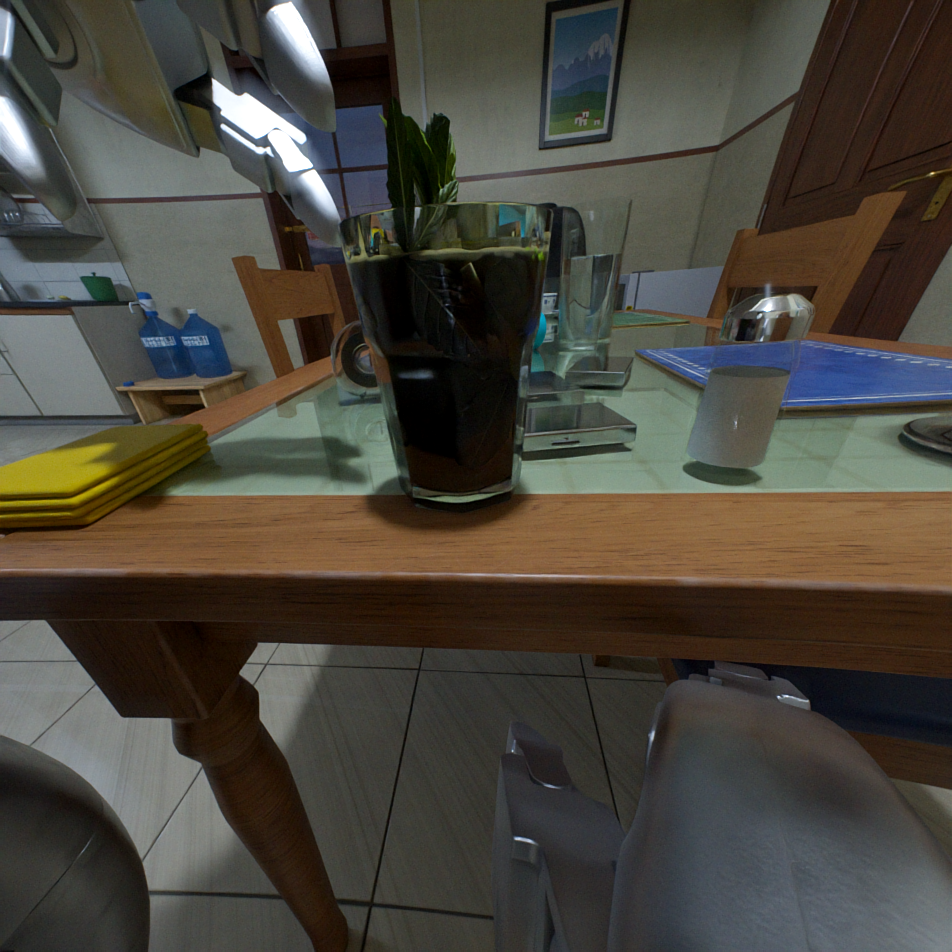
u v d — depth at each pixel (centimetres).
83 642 24.9
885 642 14.5
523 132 248.4
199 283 307.4
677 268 274.6
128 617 17.8
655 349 55.1
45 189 15.4
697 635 15.3
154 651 24.8
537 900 7.6
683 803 5.8
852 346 46.9
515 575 14.9
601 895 6.7
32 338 281.9
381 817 70.8
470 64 237.3
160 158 273.2
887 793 5.9
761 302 18.1
